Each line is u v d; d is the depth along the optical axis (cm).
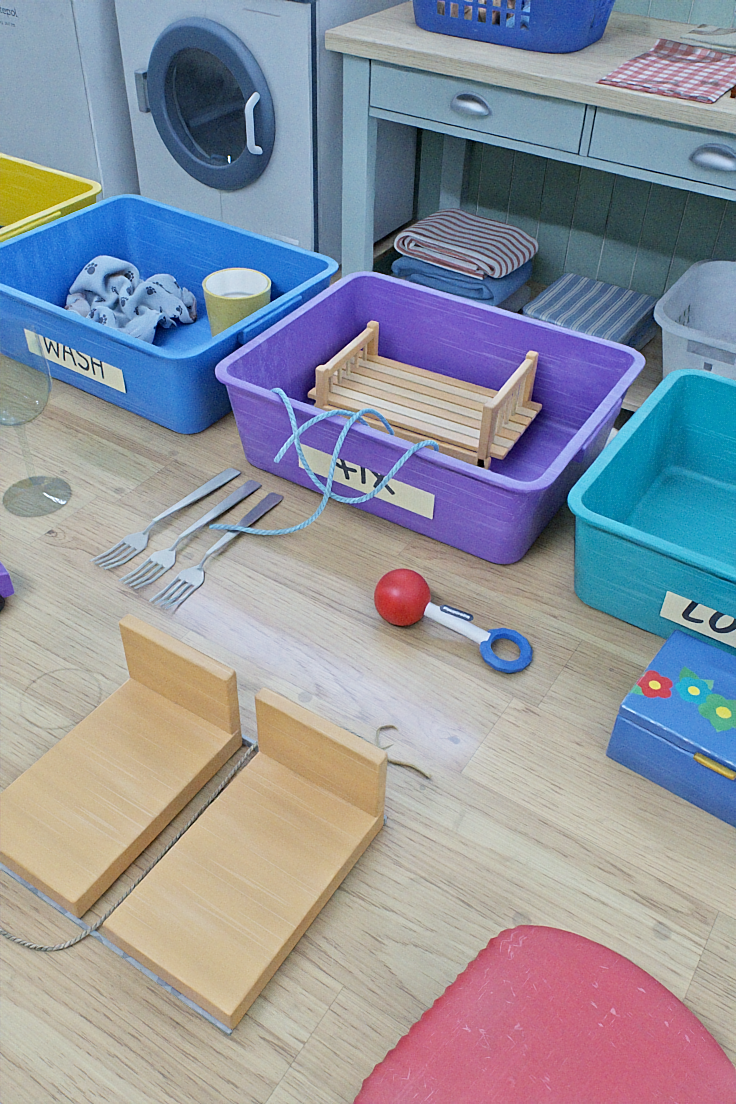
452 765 72.8
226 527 91.2
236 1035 57.8
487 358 107.3
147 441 103.3
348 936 62.6
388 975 60.8
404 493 89.6
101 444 102.7
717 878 66.4
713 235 253.2
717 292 248.4
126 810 66.6
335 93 238.3
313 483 96.3
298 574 88.3
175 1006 59.0
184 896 62.0
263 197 254.0
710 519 95.1
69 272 121.7
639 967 57.6
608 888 65.6
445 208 285.9
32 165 131.9
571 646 82.4
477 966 57.1
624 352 98.7
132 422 105.9
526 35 206.3
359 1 232.7
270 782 68.6
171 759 69.9
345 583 87.5
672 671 72.4
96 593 85.7
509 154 271.5
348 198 240.8
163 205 123.1
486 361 107.5
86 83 258.1
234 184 252.4
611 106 191.4
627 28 224.6
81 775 68.7
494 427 97.6
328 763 65.9
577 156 204.2
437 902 64.5
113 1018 58.4
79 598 85.2
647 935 63.2
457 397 105.0
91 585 86.4
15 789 67.7
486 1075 52.0
